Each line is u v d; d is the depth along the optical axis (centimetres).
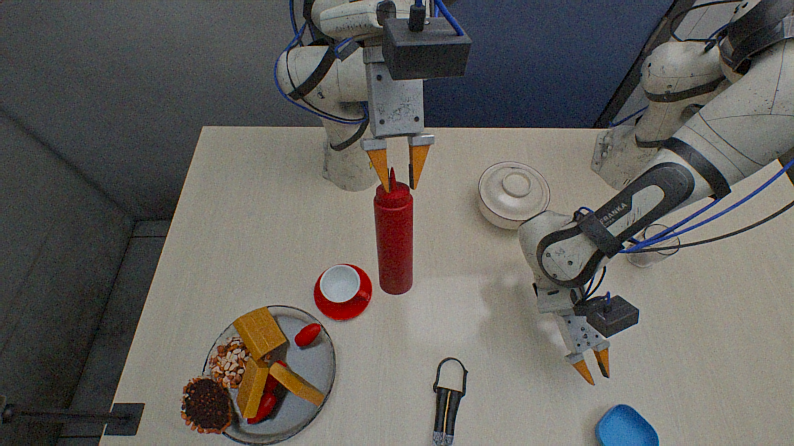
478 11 101.4
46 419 59.3
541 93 126.4
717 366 83.7
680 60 75.2
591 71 118.8
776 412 79.5
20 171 137.0
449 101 129.1
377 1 35.4
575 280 61.4
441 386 81.5
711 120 49.6
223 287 91.7
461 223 100.4
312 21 81.8
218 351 81.0
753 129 46.4
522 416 78.9
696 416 79.0
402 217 50.2
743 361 84.3
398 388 81.3
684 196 50.8
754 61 49.9
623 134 102.3
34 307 142.0
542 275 74.5
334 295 89.4
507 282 92.7
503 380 82.1
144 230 195.4
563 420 78.5
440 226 100.0
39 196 144.3
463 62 32.2
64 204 155.2
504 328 87.4
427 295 91.1
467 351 85.0
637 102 130.3
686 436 77.3
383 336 86.4
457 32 31.0
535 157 111.0
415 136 46.9
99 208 173.5
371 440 76.7
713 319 88.7
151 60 113.7
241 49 110.8
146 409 79.1
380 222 51.2
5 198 131.7
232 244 97.2
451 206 102.9
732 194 105.2
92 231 169.4
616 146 101.8
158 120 135.6
